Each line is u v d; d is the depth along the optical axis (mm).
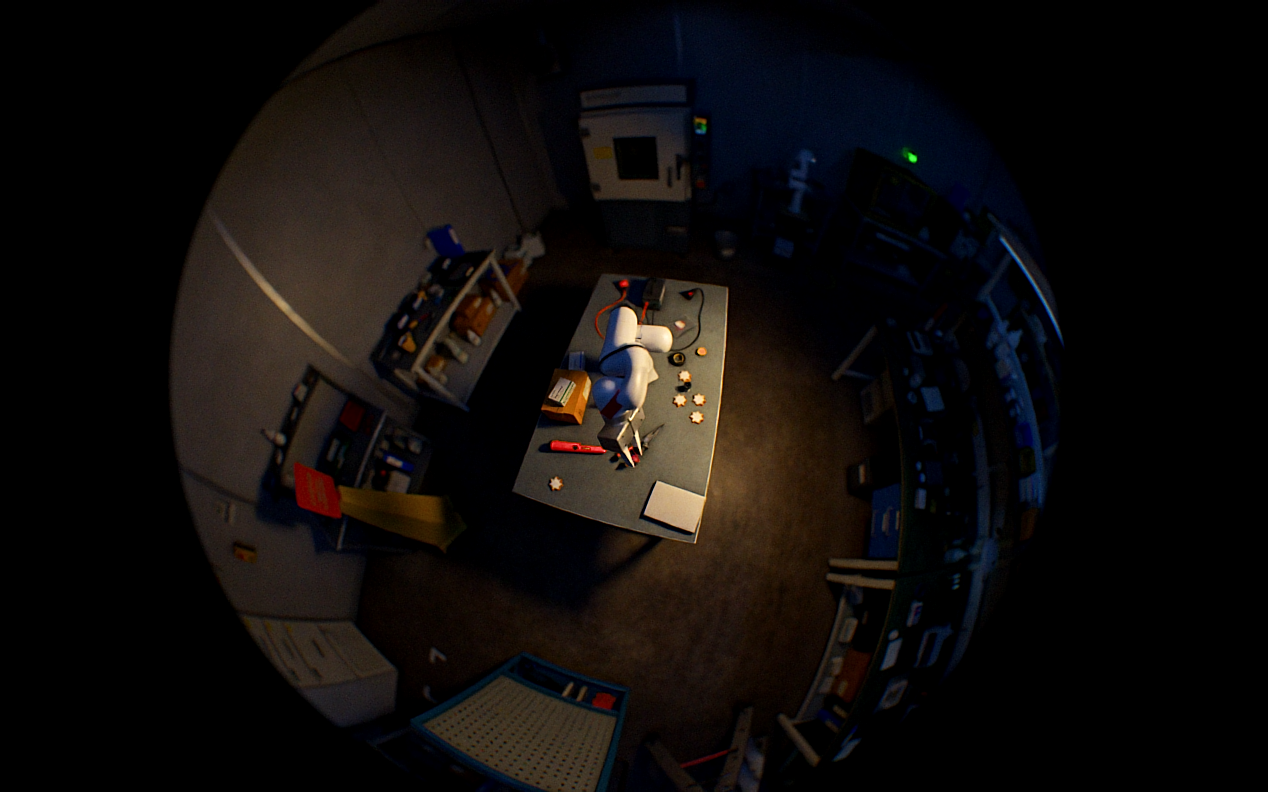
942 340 1017
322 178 822
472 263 1953
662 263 2798
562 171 3164
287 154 462
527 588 1457
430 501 1483
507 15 985
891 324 1175
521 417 2106
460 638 1243
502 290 2695
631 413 692
